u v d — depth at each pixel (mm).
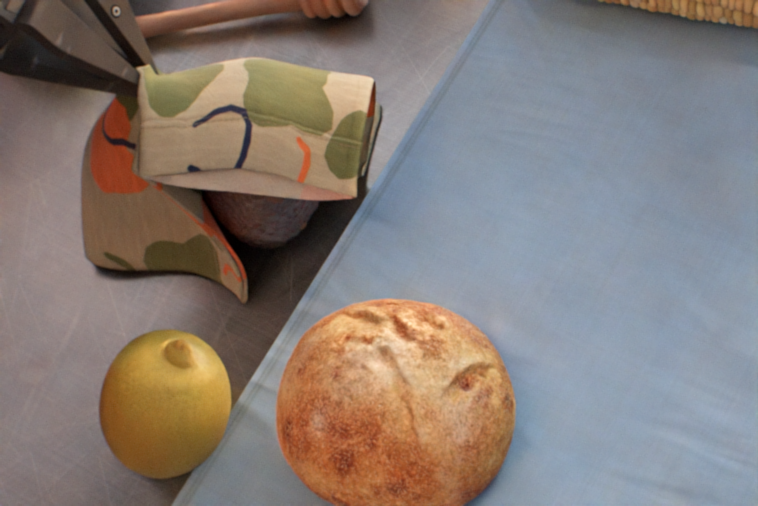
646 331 842
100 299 930
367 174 927
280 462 857
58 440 895
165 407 816
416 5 973
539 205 891
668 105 900
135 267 927
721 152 880
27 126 1000
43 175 980
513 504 817
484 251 886
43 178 979
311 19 987
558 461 821
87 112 994
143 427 818
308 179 839
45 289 942
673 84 906
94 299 931
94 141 905
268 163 833
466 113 929
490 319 866
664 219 869
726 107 891
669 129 893
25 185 980
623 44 925
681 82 905
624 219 875
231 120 833
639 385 830
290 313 897
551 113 916
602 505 806
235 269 888
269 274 912
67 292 938
